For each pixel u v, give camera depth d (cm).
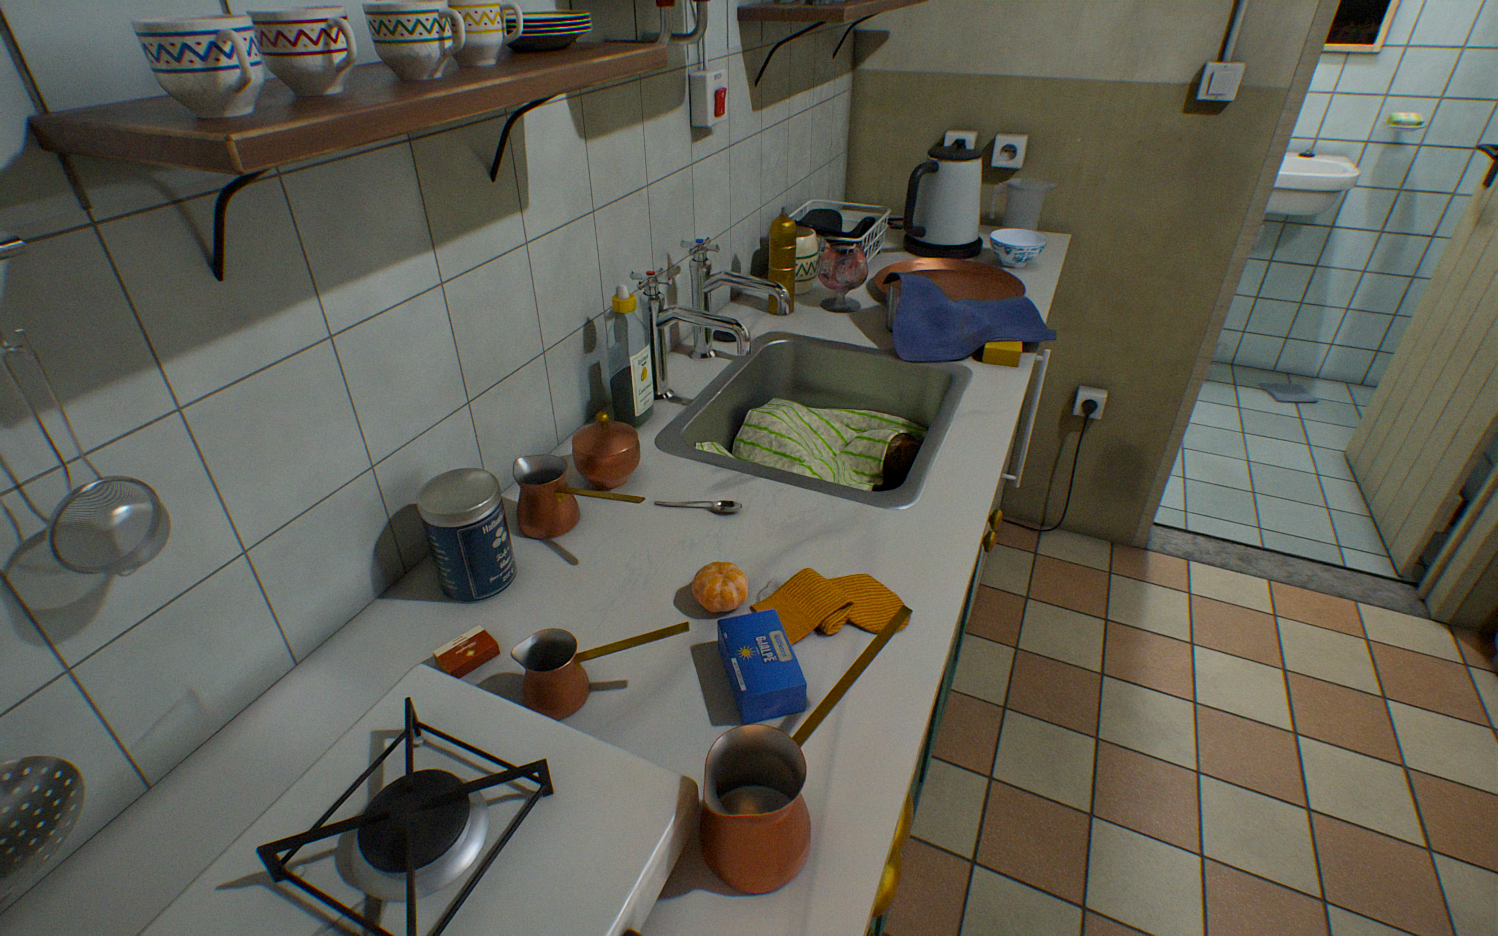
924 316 136.6
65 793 54.5
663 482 103.9
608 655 78.5
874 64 192.1
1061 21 171.2
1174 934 138.5
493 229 90.1
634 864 53.9
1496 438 233.4
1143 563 220.8
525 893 52.4
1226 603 206.9
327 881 53.4
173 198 58.2
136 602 62.4
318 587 78.6
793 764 59.0
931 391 132.8
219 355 64.1
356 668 77.8
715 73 123.3
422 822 54.2
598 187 107.1
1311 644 194.3
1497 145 205.8
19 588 54.8
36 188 50.6
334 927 50.8
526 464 95.6
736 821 56.2
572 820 56.7
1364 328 296.1
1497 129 252.8
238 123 45.3
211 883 53.5
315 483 75.5
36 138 50.0
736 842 56.8
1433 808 157.3
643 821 56.5
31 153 50.0
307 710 73.6
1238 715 177.2
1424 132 260.9
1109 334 200.0
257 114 47.9
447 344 87.5
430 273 82.9
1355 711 177.3
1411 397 227.2
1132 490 218.2
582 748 61.8
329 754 61.9
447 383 88.8
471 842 55.0
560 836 55.7
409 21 56.6
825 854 60.8
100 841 63.1
